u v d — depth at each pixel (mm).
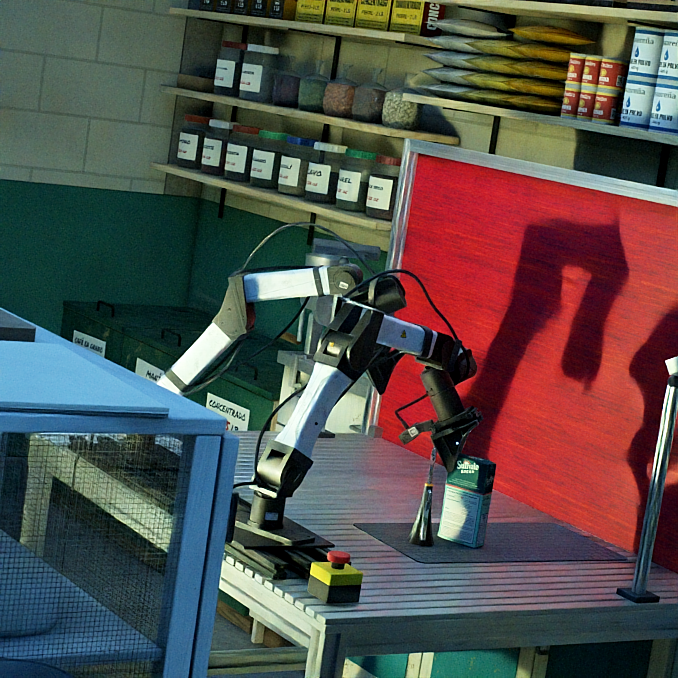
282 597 3203
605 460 3932
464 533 3688
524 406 4179
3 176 6414
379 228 5432
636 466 3847
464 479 3684
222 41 6389
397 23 5540
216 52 6769
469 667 4497
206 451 1744
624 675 4035
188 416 1729
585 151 5048
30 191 6480
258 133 6289
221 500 1770
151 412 1699
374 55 5931
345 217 5564
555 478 4073
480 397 4322
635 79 4539
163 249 6815
